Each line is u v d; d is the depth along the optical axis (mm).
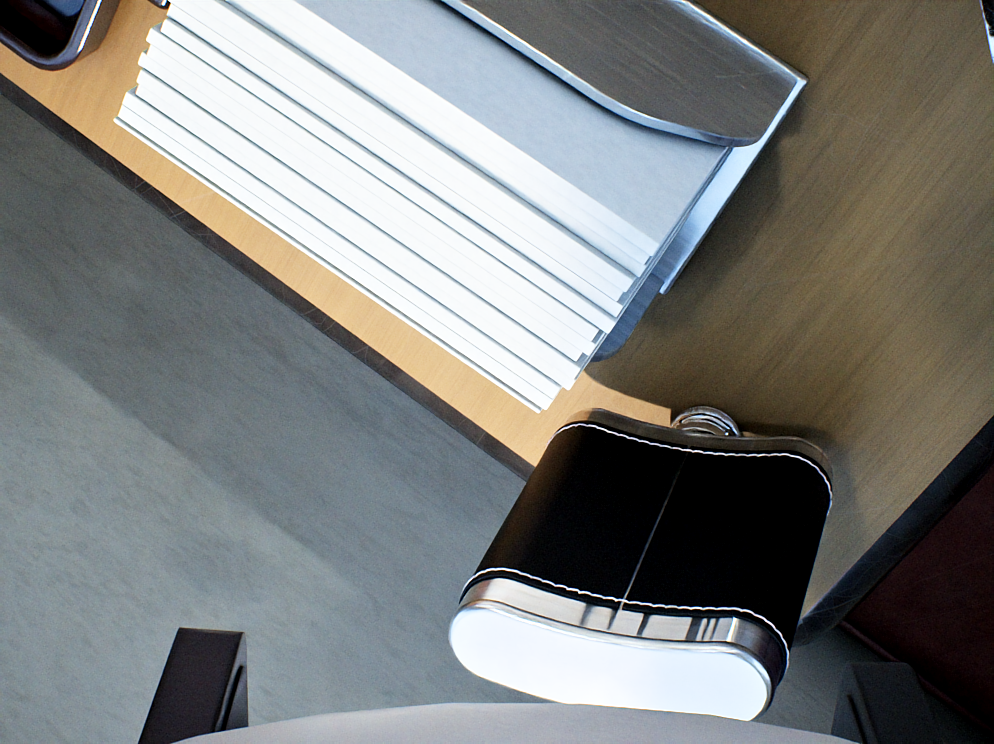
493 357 308
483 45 309
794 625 333
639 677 324
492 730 63
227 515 664
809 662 778
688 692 322
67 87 438
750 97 338
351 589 669
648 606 330
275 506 681
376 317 434
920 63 347
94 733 558
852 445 397
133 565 621
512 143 286
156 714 88
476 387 432
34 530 609
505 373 309
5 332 674
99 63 430
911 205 363
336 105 297
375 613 666
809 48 355
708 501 364
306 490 697
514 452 437
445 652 669
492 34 314
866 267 374
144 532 636
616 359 412
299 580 658
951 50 343
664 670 321
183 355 718
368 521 702
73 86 437
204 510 660
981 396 378
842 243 374
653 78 323
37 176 755
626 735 63
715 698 320
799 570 344
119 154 442
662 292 395
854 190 367
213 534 653
